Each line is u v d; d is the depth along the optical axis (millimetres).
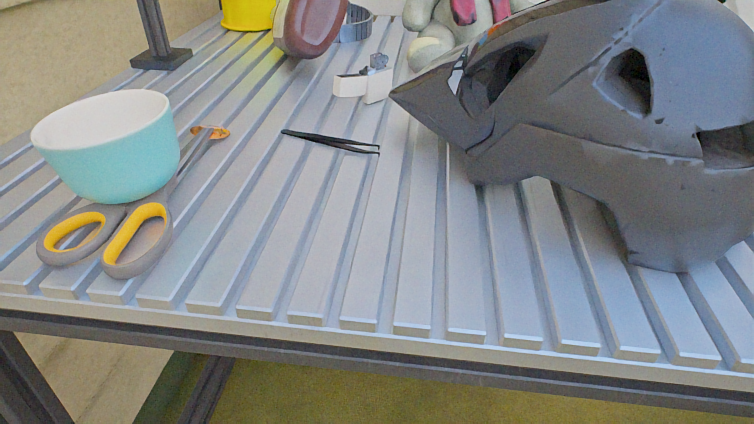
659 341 282
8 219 356
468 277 307
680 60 271
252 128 487
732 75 268
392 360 316
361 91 513
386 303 304
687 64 270
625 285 303
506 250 330
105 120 364
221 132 459
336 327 287
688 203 283
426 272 311
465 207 372
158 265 312
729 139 287
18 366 428
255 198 378
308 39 562
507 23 337
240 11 744
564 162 309
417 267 315
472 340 275
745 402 294
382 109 525
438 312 298
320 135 456
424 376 318
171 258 318
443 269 330
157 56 620
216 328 299
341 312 282
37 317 342
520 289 299
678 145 273
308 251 327
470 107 382
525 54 429
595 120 289
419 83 432
